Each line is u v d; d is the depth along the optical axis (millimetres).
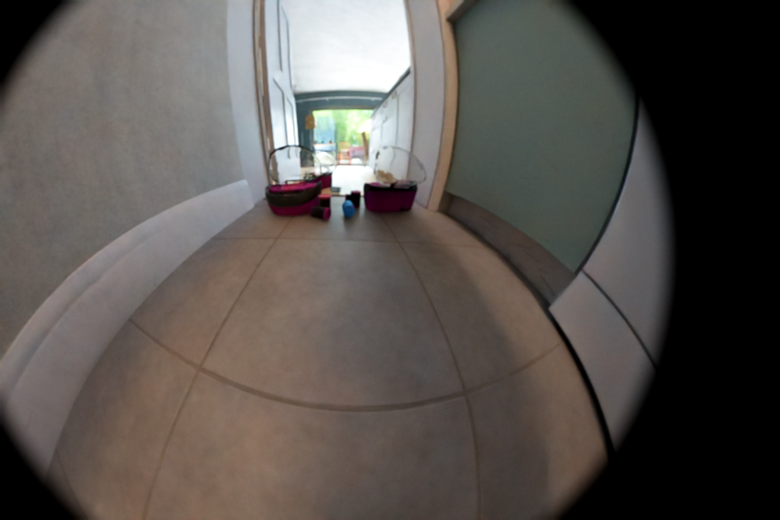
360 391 114
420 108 447
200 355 140
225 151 450
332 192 842
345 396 112
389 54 1264
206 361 135
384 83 2392
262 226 468
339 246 341
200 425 73
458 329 147
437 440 55
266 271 280
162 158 226
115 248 147
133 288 181
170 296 221
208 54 185
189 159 309
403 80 583
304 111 3615
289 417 96
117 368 81
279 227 450
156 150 202
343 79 2440
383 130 1238
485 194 284
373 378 124
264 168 775
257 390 117
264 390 117
